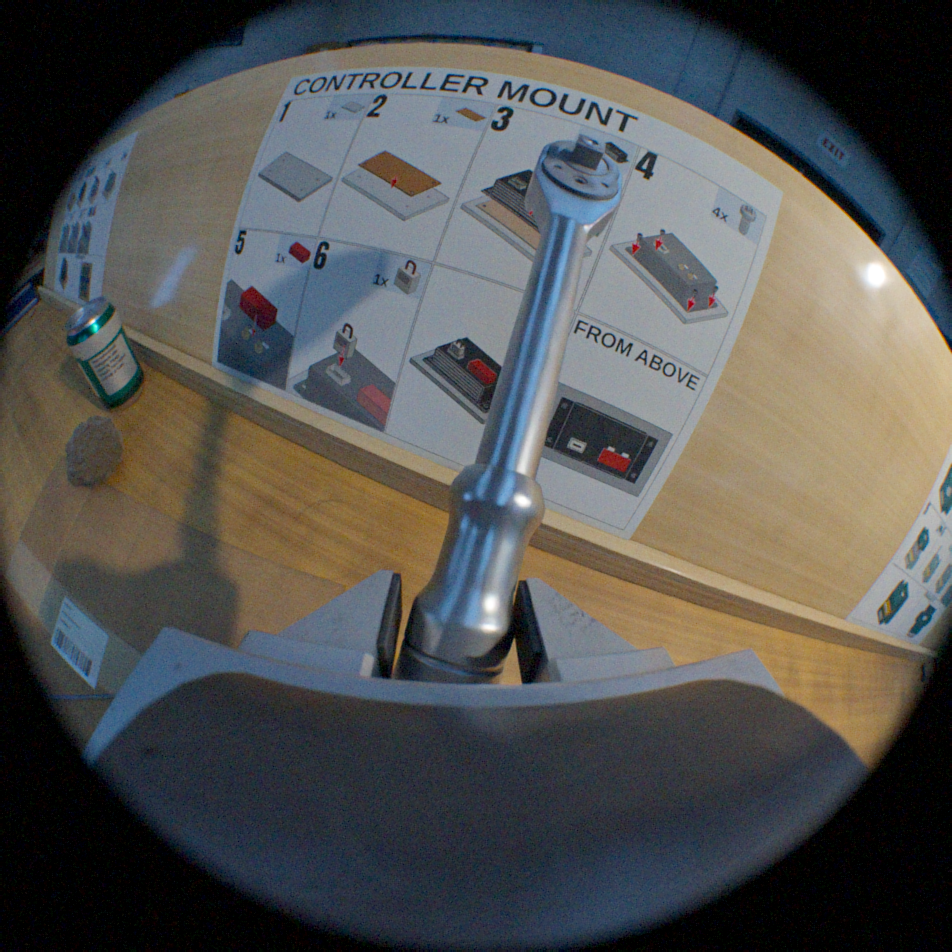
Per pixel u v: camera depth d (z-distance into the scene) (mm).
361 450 254
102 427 201
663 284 190
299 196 205
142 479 225
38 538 144
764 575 249
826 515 216
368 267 221
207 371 262
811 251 149
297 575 220
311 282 232
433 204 197
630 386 220
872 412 174
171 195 213
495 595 75
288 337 253
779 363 188
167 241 236
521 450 83
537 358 88
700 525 245
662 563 243
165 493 226
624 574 265
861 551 216
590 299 204
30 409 204
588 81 140
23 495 154
